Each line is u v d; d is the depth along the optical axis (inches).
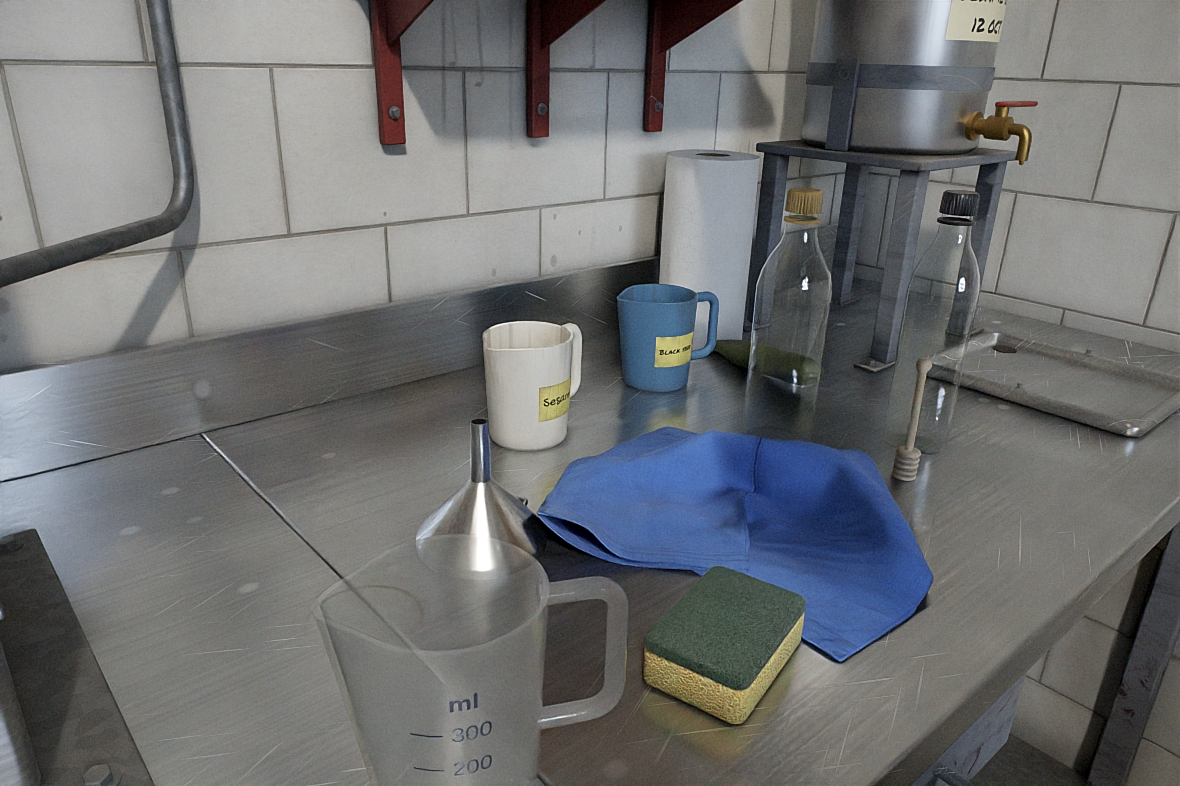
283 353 31.79
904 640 20.69
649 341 34.67
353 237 32.81
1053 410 34.17
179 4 26.56
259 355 31.20
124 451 29.09
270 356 31.49
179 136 26.86
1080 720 51.39
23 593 20.78
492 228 36.97
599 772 16.64
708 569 23.11
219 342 30.08
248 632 20.34
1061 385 37.12
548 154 37.73
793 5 45.38
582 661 19.68
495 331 30.58
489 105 34.98
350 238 32.74
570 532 24.41
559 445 30.52
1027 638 20.92
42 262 21.48
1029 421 33.70
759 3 43.63
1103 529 25.94
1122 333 44.69
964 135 37.64
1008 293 48.73
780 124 47.70
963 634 20.97
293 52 29.24
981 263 42.54
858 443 31.34
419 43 32.15
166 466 28.22
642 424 32.45
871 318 46.73
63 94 25.28
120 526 24.65
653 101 40.13
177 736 17.23
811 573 22.99
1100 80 42.76
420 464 28.84
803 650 20.25
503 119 35.64
